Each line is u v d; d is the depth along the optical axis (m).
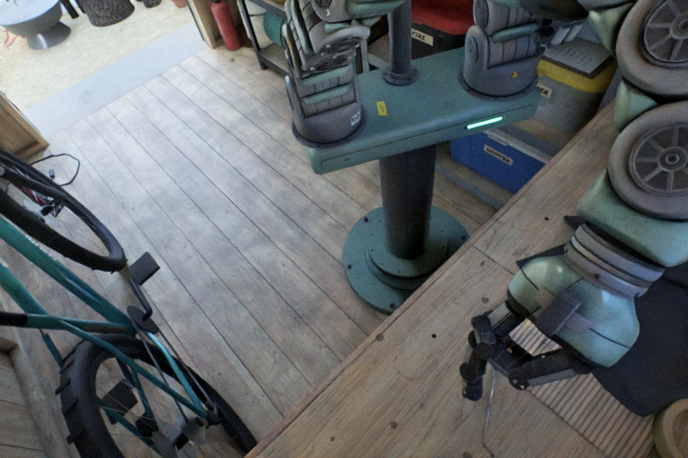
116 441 1.465
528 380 0.331
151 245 1.952
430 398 0.582
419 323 0.646
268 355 1.571
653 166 0.248
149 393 1.548
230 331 1.648
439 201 1.875
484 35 0.877
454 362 0.606
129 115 2.561
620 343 0.290
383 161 1.183
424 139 0.972
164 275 1.844
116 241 1.932
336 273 1.734
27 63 3.118
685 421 0.527
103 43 3.141
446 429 0.557
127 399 1.244
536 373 0.325
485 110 0.950
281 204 1.990
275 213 1.963
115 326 1.246
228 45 2.786
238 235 1.917
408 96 1.003
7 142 2.384
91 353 0.990
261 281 1.761
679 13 0.236
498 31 0.859
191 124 2.430
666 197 0.245
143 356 1.255
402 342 0.633
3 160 1.699
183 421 1.080
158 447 1.025
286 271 1.772
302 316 1.644
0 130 2.328
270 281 1.755
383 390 0.597
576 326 0.295
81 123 2.580
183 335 1.665
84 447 0.769
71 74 2.951
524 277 0.332
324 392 0.606
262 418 1.445
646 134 0.250
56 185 1.925
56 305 1.829
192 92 2.612
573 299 0.288
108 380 1.599
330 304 1.657
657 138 0.247
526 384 0.332
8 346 1.674
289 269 1.776
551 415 0.550
